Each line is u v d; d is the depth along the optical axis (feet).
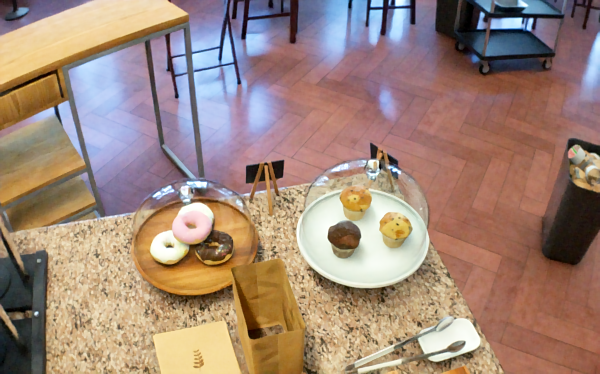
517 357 6.585
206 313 3.630
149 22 6.774
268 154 9.867
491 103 11.469
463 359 3.349
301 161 9.733
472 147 10.189
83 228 4.199
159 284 3.571
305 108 11.045
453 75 12.348
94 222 4.258
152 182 9.211
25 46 6.395
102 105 11.082
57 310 3.546
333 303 3.729
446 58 13.006
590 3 14.855
